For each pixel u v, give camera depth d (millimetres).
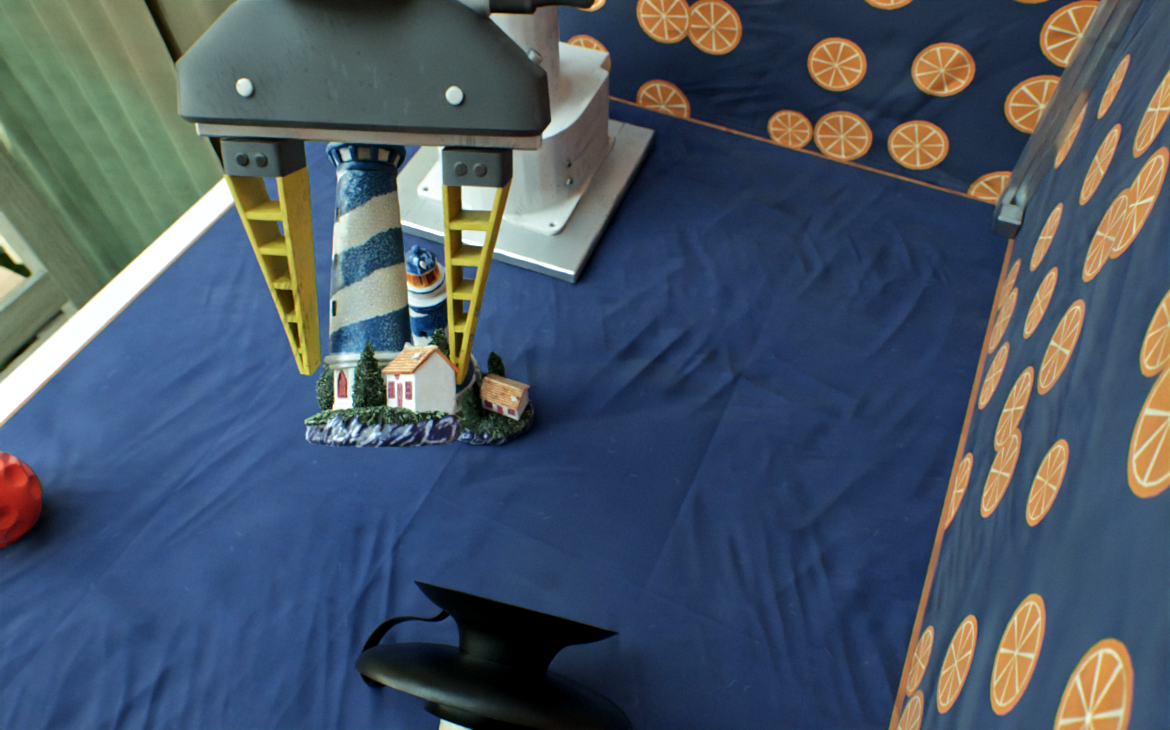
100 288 1576
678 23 682
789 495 519
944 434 542
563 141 614
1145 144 382
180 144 1156
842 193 683
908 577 485
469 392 526
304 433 557
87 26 1048
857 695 446
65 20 1080
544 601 482
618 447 543
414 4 263
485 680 341
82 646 474
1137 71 451
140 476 541
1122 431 280
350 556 503
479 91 271
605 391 571
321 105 278
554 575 492
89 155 1345
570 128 611
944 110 634
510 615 356
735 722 440
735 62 685
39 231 1421
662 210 677
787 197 682
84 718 450
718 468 532
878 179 692
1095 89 548
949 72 611
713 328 601
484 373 569
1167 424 247
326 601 486
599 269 640
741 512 513
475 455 543
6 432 564
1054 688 257
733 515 512
